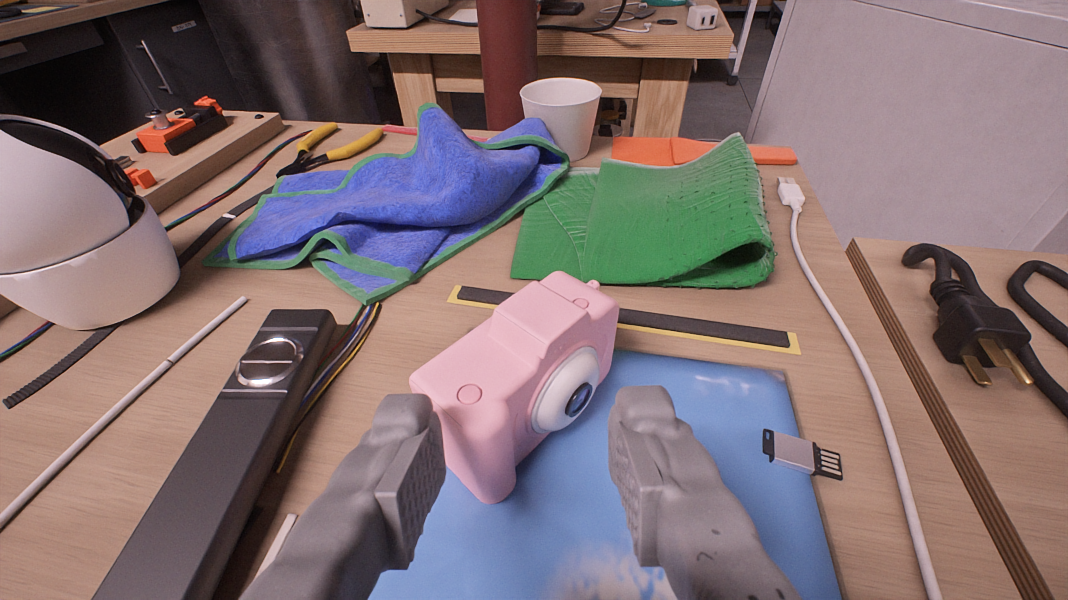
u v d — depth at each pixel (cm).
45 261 22.9
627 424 12.1
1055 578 15.9
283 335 22.9
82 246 23.6
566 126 38.2
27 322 27.7
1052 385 21.0
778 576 7.5
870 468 19.1
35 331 26.7
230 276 30.4
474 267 30.2
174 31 161.1
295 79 158.5
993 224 63.2
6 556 17.7
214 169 41.5
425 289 28.7
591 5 94.8
